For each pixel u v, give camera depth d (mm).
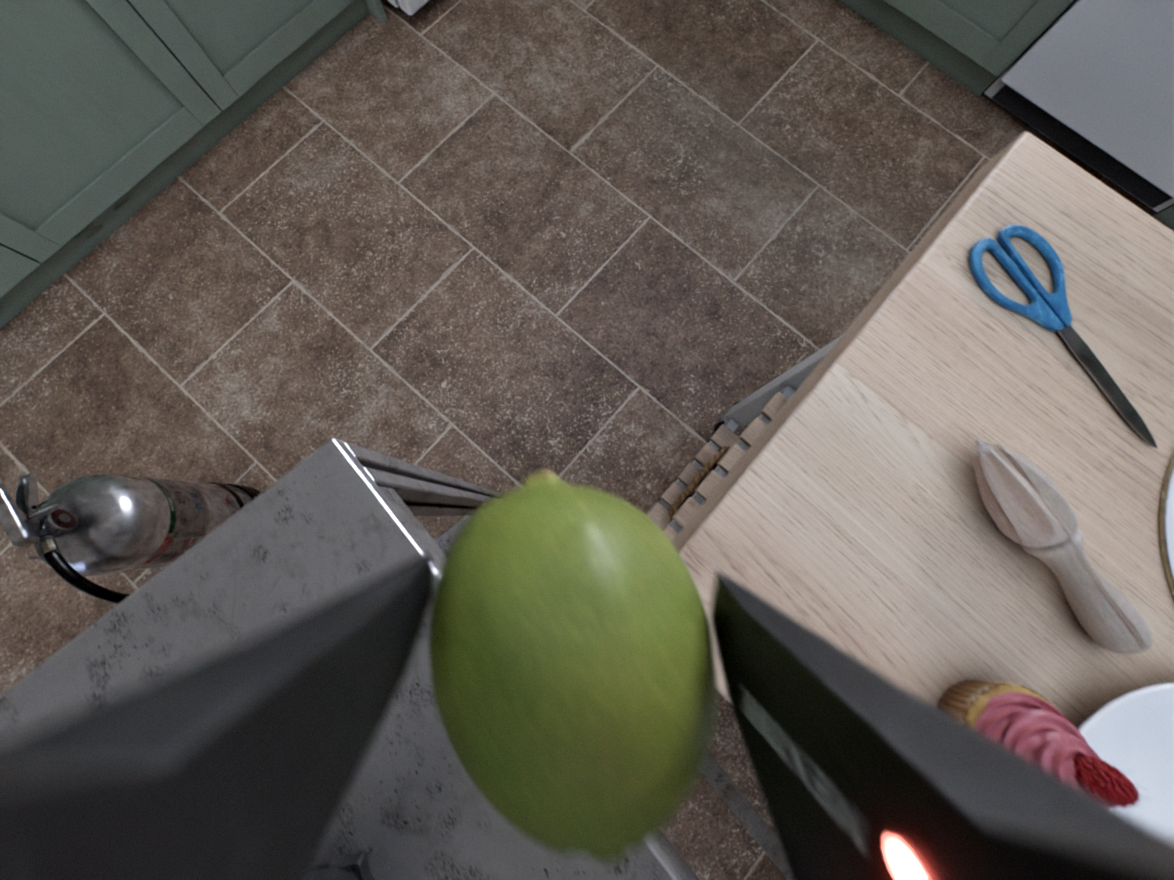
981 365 344
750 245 1323
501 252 1312
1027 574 319
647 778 72
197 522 939
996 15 1223
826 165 1369
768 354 1268
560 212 1335
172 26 1073
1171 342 348
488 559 82
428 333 1269
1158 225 365
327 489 323
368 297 1286
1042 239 356
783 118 1395
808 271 1311
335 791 68
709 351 1268
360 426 1224
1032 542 299
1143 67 1104
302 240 1313
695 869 1057
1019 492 295
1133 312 352
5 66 930
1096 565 320
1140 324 351
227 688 52
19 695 299
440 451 1215
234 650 59
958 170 1371
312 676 60
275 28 1237
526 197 1343
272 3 1195
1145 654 311
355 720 71
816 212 1343
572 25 1445
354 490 323
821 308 1292
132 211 1313
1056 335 349
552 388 1246
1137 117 1171
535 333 1272
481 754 75
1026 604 315
